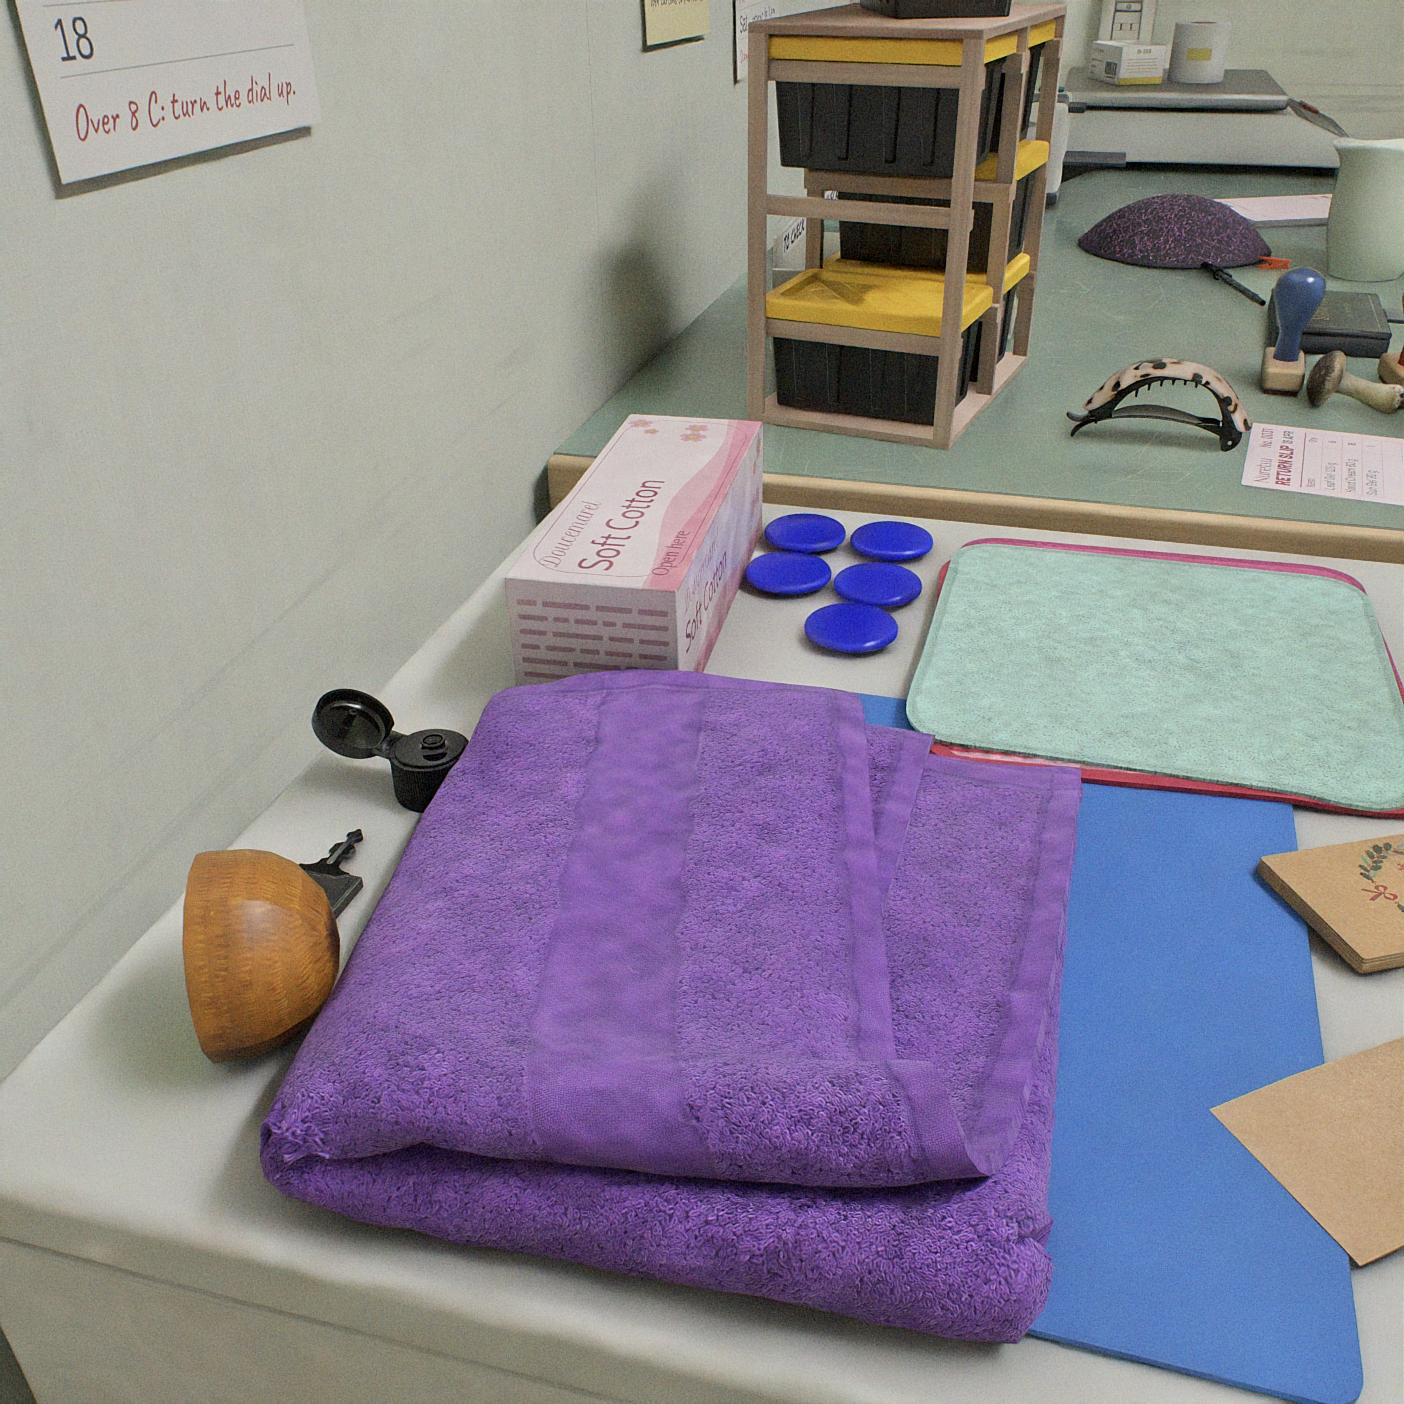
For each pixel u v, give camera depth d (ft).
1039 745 1.563
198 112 1.450
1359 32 5.505
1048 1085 1.068
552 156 2.422
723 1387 0.942
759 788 1.345
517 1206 0.978
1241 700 1.646
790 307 2.510
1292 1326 0.947
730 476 1.873
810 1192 0.963
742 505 1.956
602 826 1.304
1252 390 2.773
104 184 1.346
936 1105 0.929
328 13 1.685
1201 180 4.841
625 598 1.583
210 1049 1.117
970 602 1.885
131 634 1.474
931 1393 0.916
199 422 1.541
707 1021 1.063
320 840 1.467
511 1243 0.984
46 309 1.292
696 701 1.507
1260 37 5.605
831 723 1.447
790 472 2.400
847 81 2.265
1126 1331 0.945
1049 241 4.002
